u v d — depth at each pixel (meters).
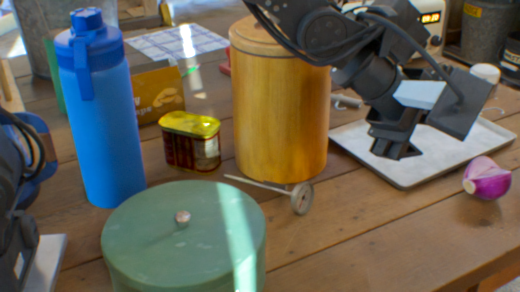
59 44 0.681
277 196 0.841
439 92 0.575
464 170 0.897
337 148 0.961
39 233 0.698
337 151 0.952
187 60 1.404
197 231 0.632
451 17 3.643
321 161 0.885
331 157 0.935
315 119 0.823
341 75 0.631
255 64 0.764
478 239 0.748
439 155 0.931
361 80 0.620
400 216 0.795
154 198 0.690
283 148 0.829
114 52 0.700
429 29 1.259
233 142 0.981
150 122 1.032
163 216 0.657
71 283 0.680
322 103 0.821
